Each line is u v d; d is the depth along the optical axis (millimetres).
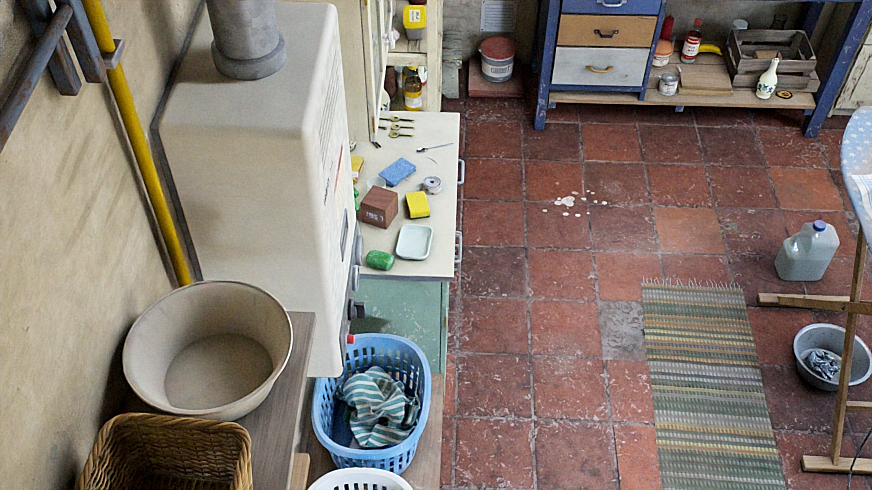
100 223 1126
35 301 961
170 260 1405
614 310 3618
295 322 1319
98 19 1043
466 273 3754
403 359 2719
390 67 3664
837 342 3442
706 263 3790
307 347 1288
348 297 1786
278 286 1549
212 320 1288
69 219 1037
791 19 4484
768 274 3748
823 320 3583
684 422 3258
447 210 2772
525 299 3661
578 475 3117
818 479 3110
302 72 1374
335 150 1550
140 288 1276
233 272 1526
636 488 3084
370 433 2667
